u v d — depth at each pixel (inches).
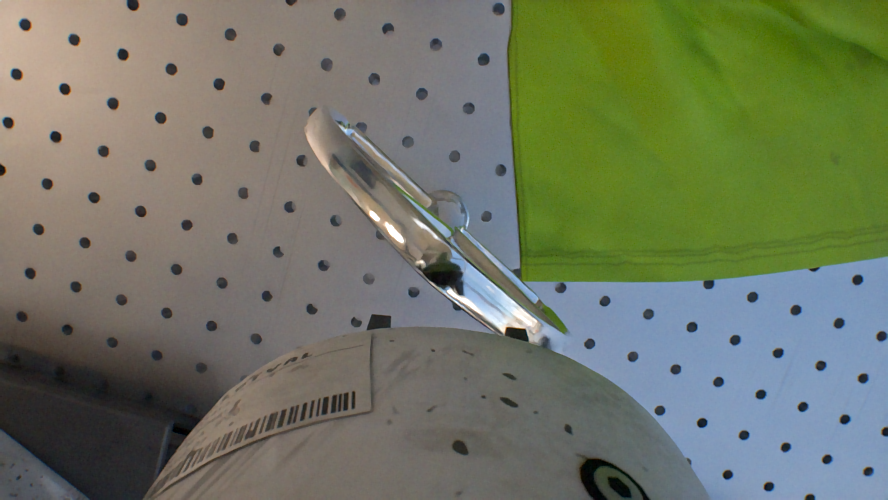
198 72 9.85
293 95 9.90
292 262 10.38
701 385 10.71
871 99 9.77
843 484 11.01
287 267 10.39
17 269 10.43
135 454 9.46
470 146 10.02
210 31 9.74
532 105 9.82
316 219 10.25
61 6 9.69
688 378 10.68
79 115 9.98
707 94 9.56
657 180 10.02
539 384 2.30
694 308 10.47
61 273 10.44
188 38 9.76
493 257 8.89
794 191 10.03
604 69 9.64
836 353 10.59
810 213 10.09
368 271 10.40
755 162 9.96
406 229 4.63
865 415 10.78
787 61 9.68
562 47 9.67
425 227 4.59
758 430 10.84
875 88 9.74
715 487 11.04
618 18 9.20
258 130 10.00
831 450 10.90
